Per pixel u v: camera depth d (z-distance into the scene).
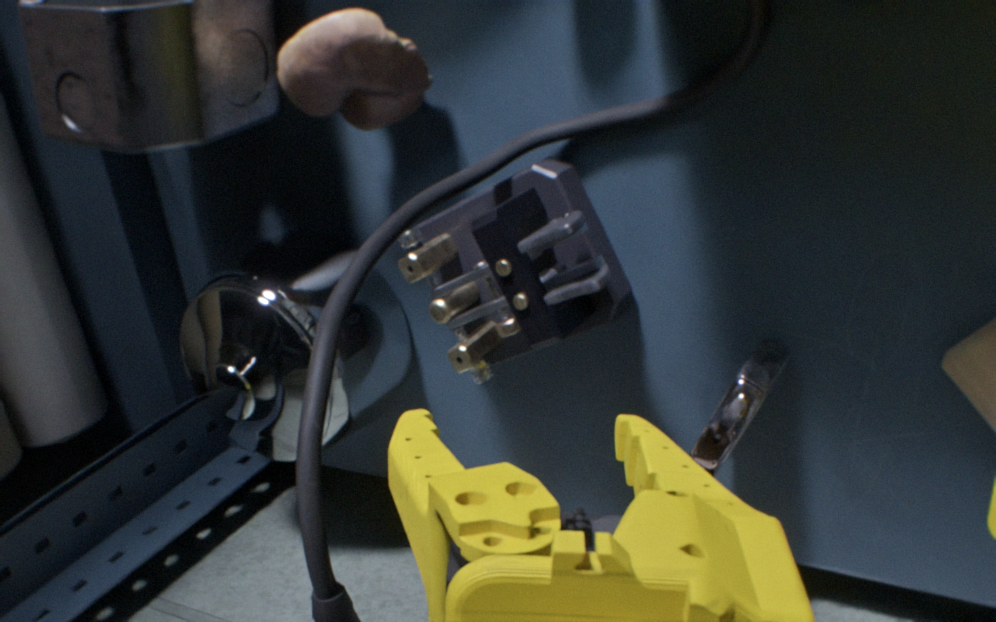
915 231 0.302
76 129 0.348
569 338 0.398
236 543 0.519
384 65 0.336
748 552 0.179
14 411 0.512
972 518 0.348
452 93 0.361
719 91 0.310
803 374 0.353
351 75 0.337
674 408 0.391
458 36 0.345
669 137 0.328
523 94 0.346
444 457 0.221
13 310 0.482
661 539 0.168
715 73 0.298
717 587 0.161
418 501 0.205
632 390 0.397
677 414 0.392
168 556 0.518
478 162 0.343
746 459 0.387
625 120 0.326
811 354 0.347
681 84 0.315
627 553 0.164
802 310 0.339
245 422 0.438
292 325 0.395
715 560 0.167
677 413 0.392
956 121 0.276
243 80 0.354
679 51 0.308
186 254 0.488
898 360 0.330
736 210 0.331
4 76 0.452
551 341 0.346
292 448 0.436
